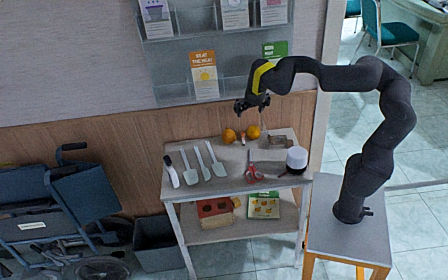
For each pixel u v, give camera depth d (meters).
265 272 1.836
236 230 1.588
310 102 1.496
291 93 1.450
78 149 1.548
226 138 1.478
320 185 1.439
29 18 1.141
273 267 1.855
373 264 1.155
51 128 1.452
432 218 2.015
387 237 1.217
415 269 1.779
